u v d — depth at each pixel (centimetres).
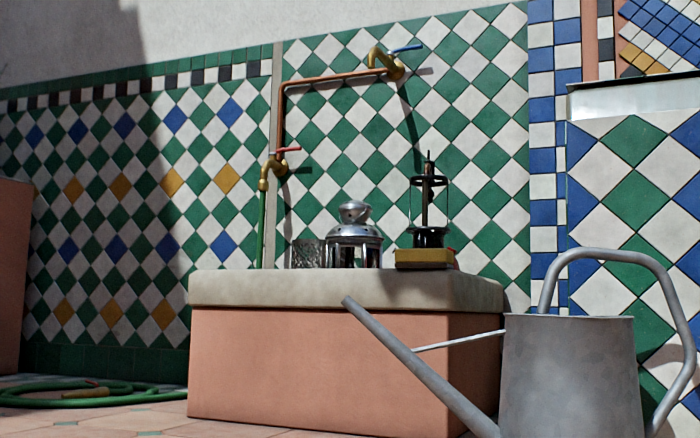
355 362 116.7
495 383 144.7
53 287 210.1
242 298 126.7
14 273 203.8
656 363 95.3
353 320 117.9
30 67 229.0
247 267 181.7
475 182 158.7
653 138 99.5
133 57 210.0
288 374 121.7
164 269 193.2
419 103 167.4
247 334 126.4
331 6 182.5
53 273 211.0
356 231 129.6
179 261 191.4
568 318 80.3
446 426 108.8
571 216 102.9
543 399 79.9
